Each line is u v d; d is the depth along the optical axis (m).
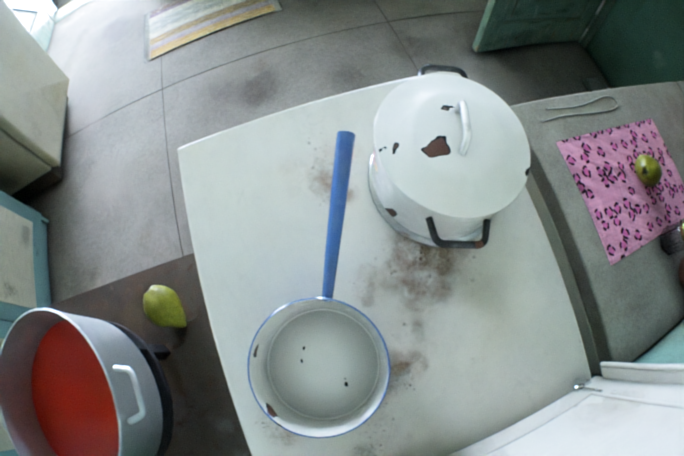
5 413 0.360
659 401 0.246
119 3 1.870
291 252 0.510
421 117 0.410
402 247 0.507
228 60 1.633
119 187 1.473
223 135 0.562
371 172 0.531
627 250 0.531
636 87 0.633
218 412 0.581
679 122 0.610
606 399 0.338
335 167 0.402
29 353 0.450
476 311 0.481
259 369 0.417
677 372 0.253
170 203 1.442
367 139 0.552
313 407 0.440
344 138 0.401
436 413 0.448
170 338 0.616
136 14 1.808
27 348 0.443
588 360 0.560
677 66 1.033
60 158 1.476
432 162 0.396
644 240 0.535
